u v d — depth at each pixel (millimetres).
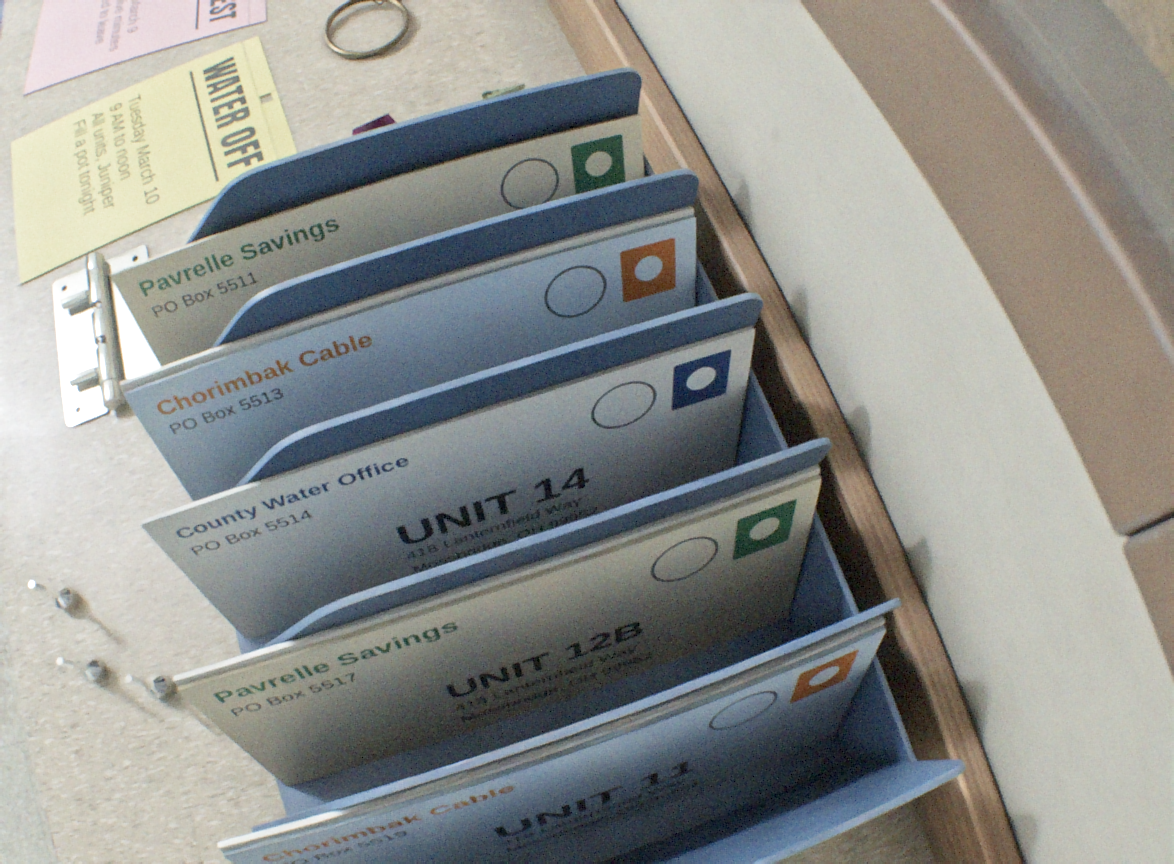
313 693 299
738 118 363
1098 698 233
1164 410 103
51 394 423
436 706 335
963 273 247
